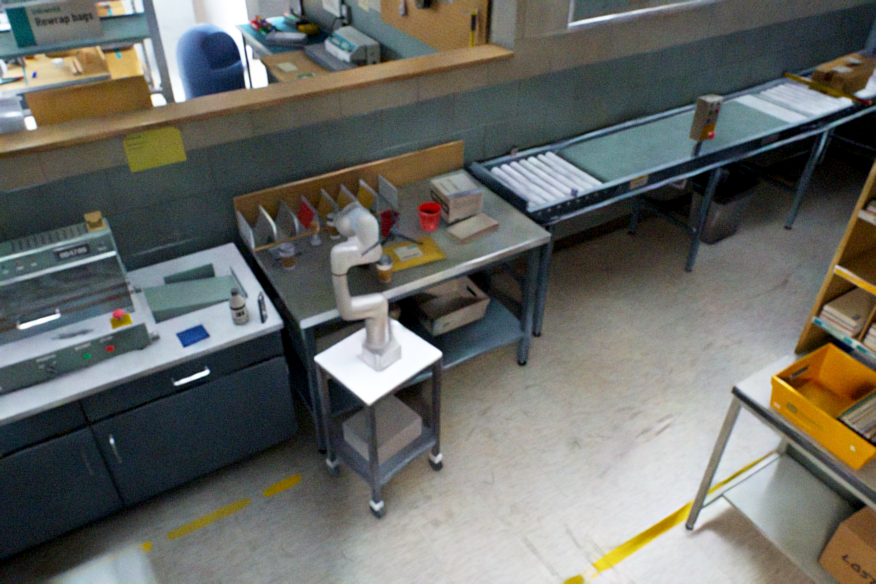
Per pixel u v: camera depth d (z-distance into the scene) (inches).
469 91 129.92
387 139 125.68
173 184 108.57
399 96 122.29
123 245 109.40
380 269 103.25
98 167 101.17
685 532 105.42
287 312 122.21
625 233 176.69
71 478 96.06
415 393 129.30
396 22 166.21
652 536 104.80
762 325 146.56
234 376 102.15
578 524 106.44
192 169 108.96
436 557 101.70
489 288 156.61
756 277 161.07
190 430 103.04
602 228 174.23
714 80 167.57
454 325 130.88
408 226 118.95
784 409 82.78
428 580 98.73
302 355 118.99
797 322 147.47
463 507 108.82
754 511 102.23
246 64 218.40
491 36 135.26
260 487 111.67
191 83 183.61
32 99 102.65
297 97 111.58
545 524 106.40
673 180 140.40
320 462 115.90
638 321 147.36
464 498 110.21
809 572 94.33
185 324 100.44
